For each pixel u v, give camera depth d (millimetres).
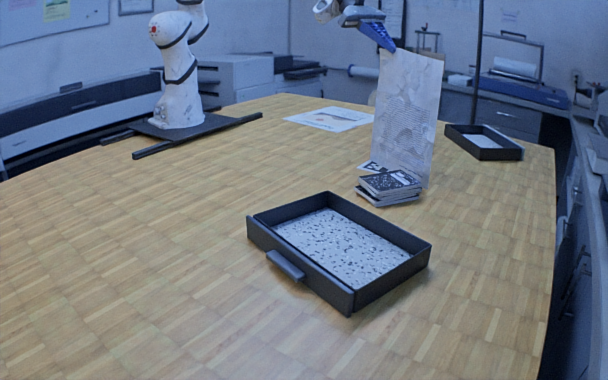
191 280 548
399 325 468
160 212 738
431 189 860
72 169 945
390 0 3088
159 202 778
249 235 654
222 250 626
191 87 1187
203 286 537
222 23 3172
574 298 775
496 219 727
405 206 781
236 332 455
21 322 405
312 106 1605
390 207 777
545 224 700
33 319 418
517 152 1052
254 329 462
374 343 440
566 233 1305
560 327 810
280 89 2907
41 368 342
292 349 432
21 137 1544
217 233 674
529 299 491
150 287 524
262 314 489
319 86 3311
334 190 848
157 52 2733
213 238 659
